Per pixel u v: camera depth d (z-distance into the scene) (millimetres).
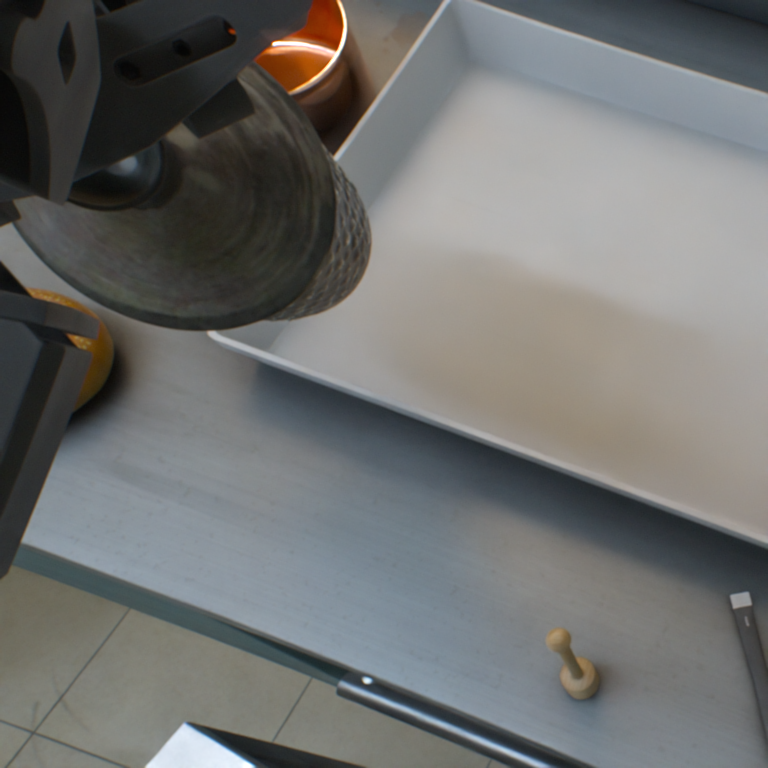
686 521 549
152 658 1416
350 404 583
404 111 661
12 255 627
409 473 562
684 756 490
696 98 665
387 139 652
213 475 561
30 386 137
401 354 595
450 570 535
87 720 1378
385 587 530
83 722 1377
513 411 577
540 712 500
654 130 680
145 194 307
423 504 553
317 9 679
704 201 652
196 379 589
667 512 552
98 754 1358
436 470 563
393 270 623
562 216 645
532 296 616
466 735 716
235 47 244
